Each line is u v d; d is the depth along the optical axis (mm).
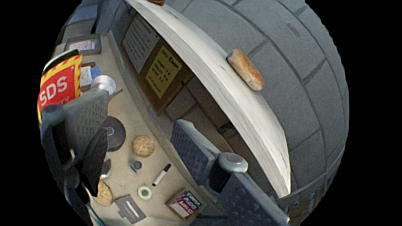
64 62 138
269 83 280
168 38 142
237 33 286
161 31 145
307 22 135
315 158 215
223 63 183
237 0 243
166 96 466
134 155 456
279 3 171
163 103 485
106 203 227
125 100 574
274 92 278
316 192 547
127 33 533
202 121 426
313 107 215
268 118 187
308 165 233
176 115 486
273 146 125
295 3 123
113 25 671
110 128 386
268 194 336
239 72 196
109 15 720
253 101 170
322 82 176
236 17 269
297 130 255
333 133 160
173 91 441
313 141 221
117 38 648
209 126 416
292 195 254
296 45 200
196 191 521
